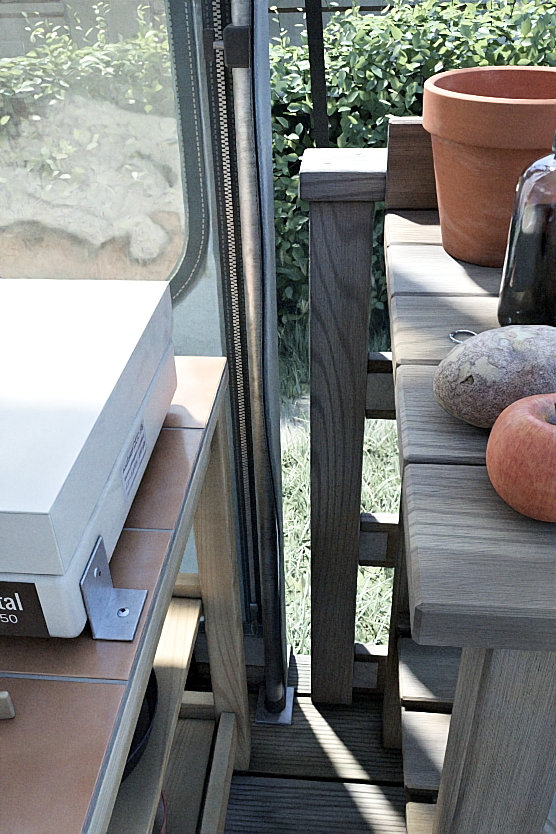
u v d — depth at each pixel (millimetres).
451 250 671
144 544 584
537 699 392
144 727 823
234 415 994
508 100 554
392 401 958
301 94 2934
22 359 576
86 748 442
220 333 932
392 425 2846
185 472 660
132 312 640
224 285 892
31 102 3121
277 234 3221
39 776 428
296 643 1978
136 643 505
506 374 416
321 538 1070
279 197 3095
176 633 937
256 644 1245
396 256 679
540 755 419
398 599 1018
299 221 2995
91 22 5231
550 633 338
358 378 919
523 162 582
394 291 617
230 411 994
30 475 455
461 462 428
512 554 362
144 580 553
